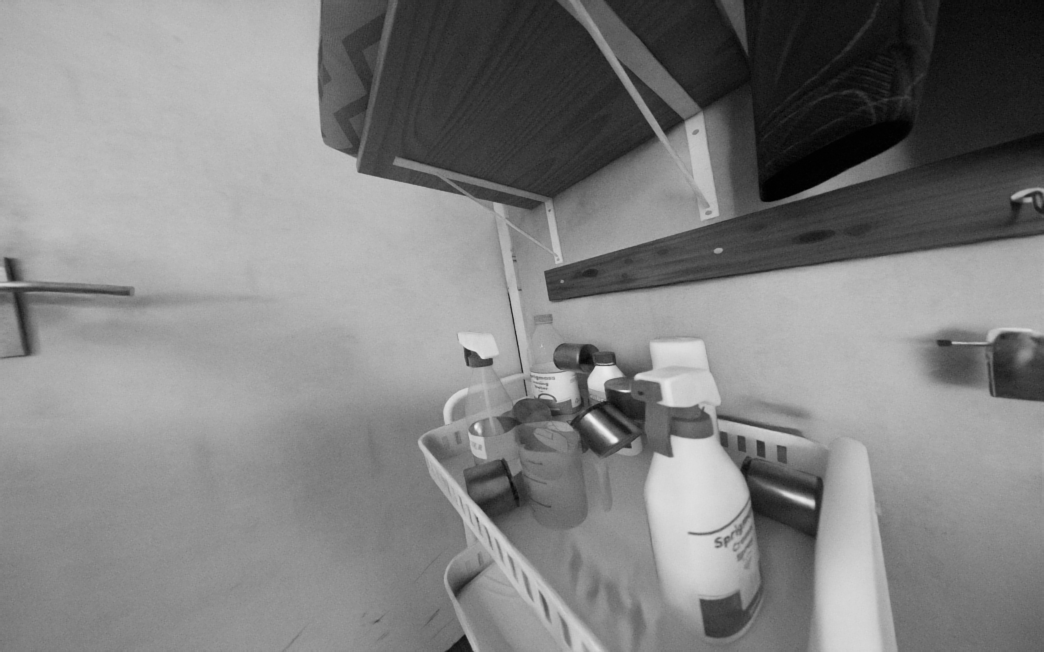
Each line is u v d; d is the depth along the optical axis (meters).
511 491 0.266
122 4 0.358
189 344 0.367
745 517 0.167
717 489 0.160
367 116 0.295
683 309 0.383
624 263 0.423
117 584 0.315
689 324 0.379
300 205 0.458
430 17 0.201
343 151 0.379
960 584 0.237
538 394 0.444
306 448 0.433
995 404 0.212
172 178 0.371
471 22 0.207
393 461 0.510
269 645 0.387
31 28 0.315
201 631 0.350
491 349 0.326
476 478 0.272
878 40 0.135
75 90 0.329
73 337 0.313
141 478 0.333
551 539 0.241
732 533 0.157
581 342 0.544
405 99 0.271
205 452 0.367
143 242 0.351
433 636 0.525
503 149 0.370
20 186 0.301
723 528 0.154
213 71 0.407
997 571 0.223
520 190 0.494
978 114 0.200
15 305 0.291
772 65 0.173
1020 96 0.188
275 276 0.429
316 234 0.468
